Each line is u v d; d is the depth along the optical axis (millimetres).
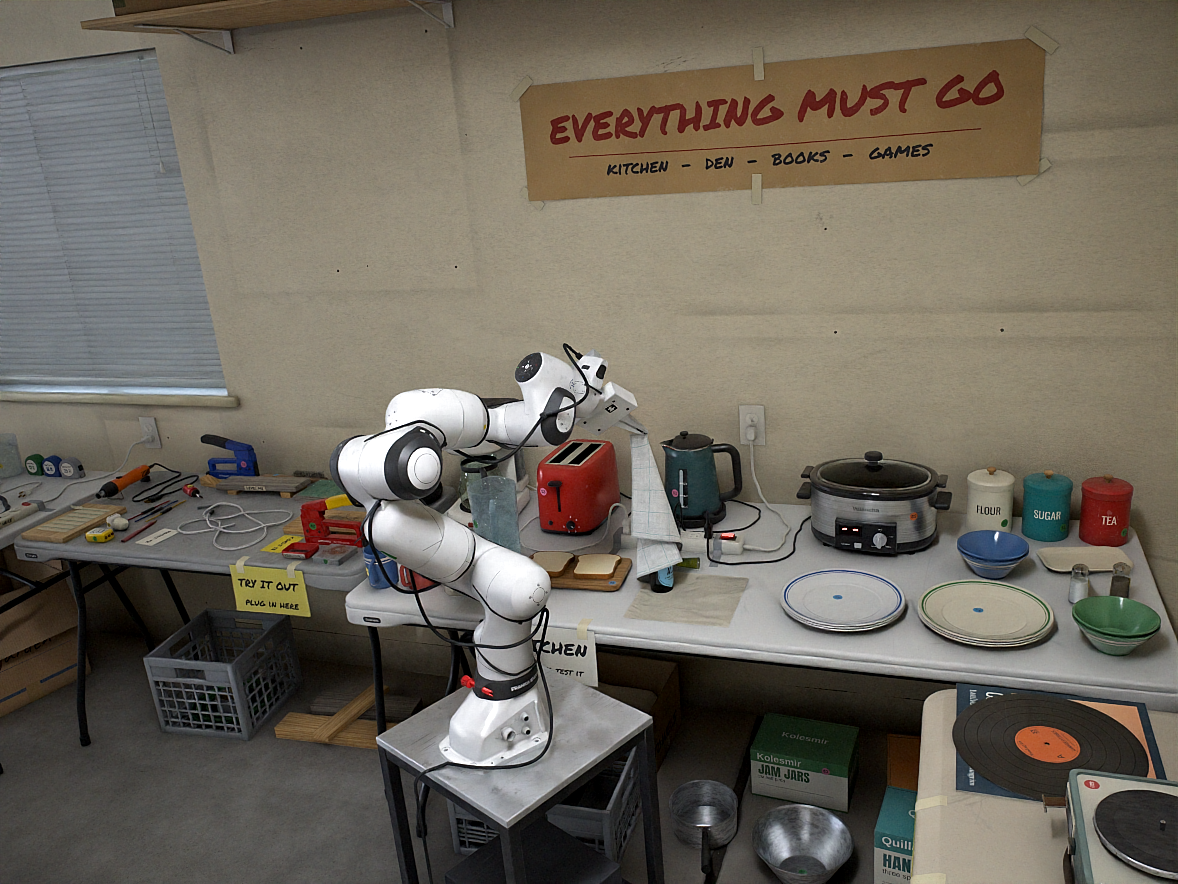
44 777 3056
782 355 2662
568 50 2581
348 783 2908
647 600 2271
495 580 1769
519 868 1743
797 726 2747
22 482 3466
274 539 2794
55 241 3418
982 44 2267
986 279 2432
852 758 2642
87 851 2717
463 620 2290
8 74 3232
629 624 2174
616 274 2741
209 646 3462
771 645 2048
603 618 2209
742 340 2685
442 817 2733
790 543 2498
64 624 3471
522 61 2630
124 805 2895
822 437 2701
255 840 2705
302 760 3032
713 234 2616
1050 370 2453
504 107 2688
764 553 2456
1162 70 2172
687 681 3107
